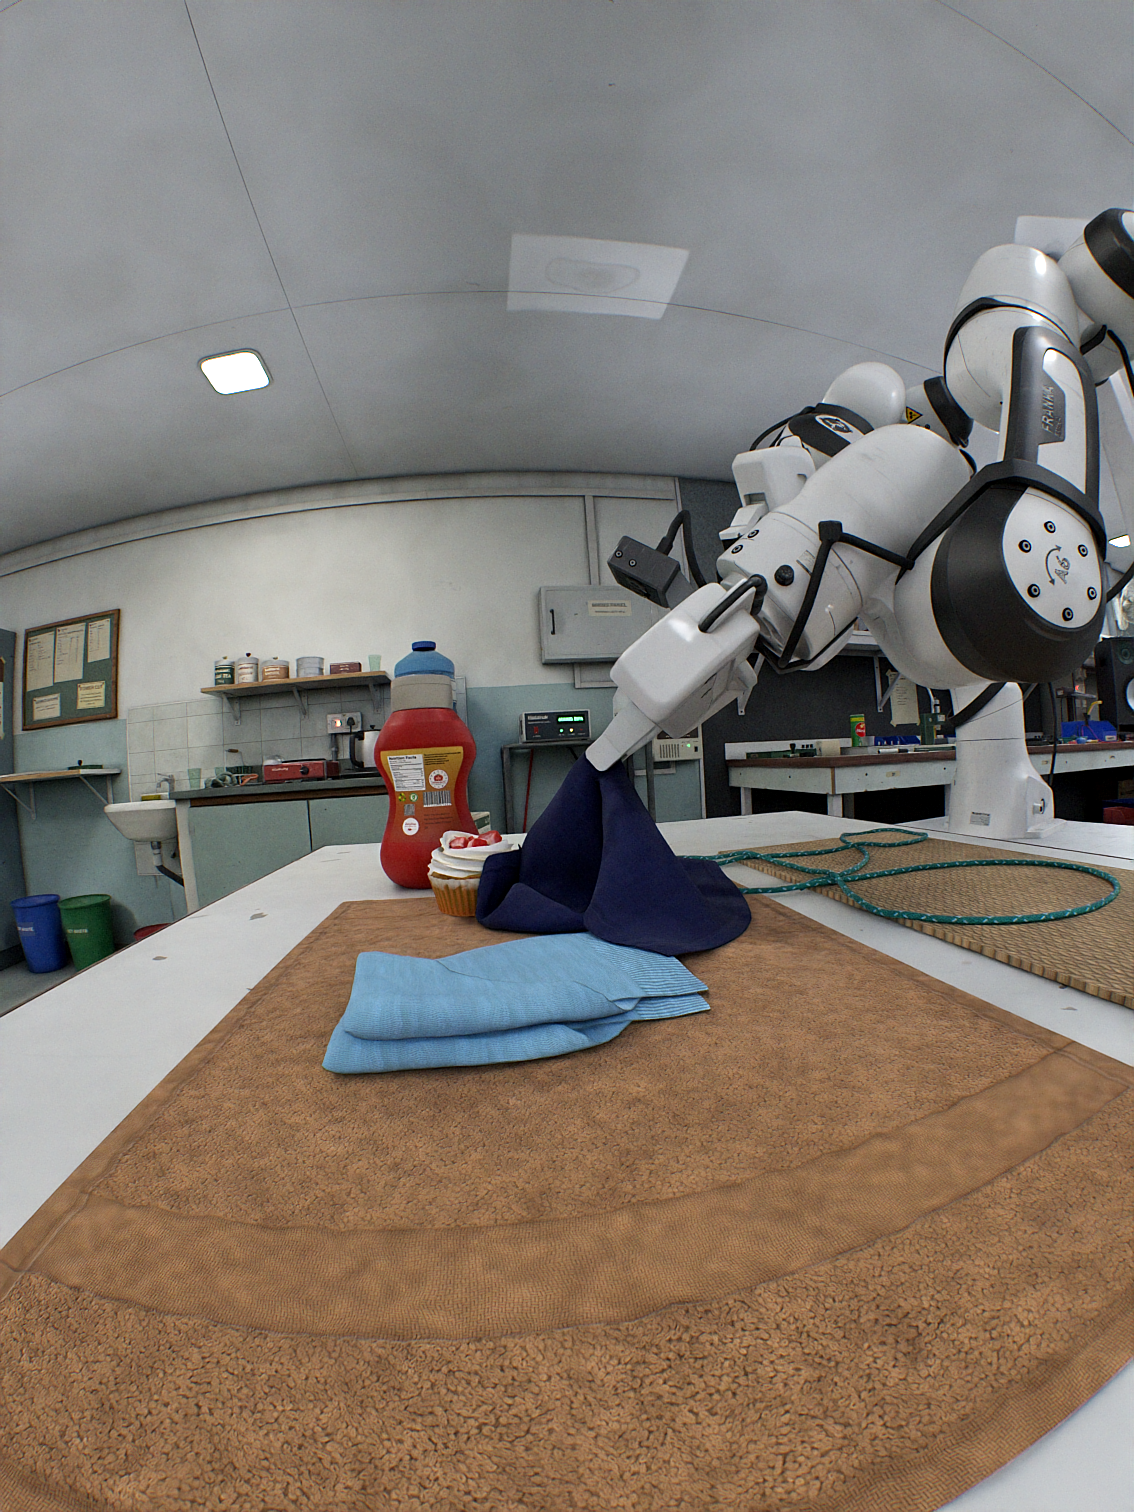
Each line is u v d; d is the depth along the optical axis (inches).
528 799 101.34
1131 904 8.74
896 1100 5.03
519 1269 3.41
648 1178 4.49
